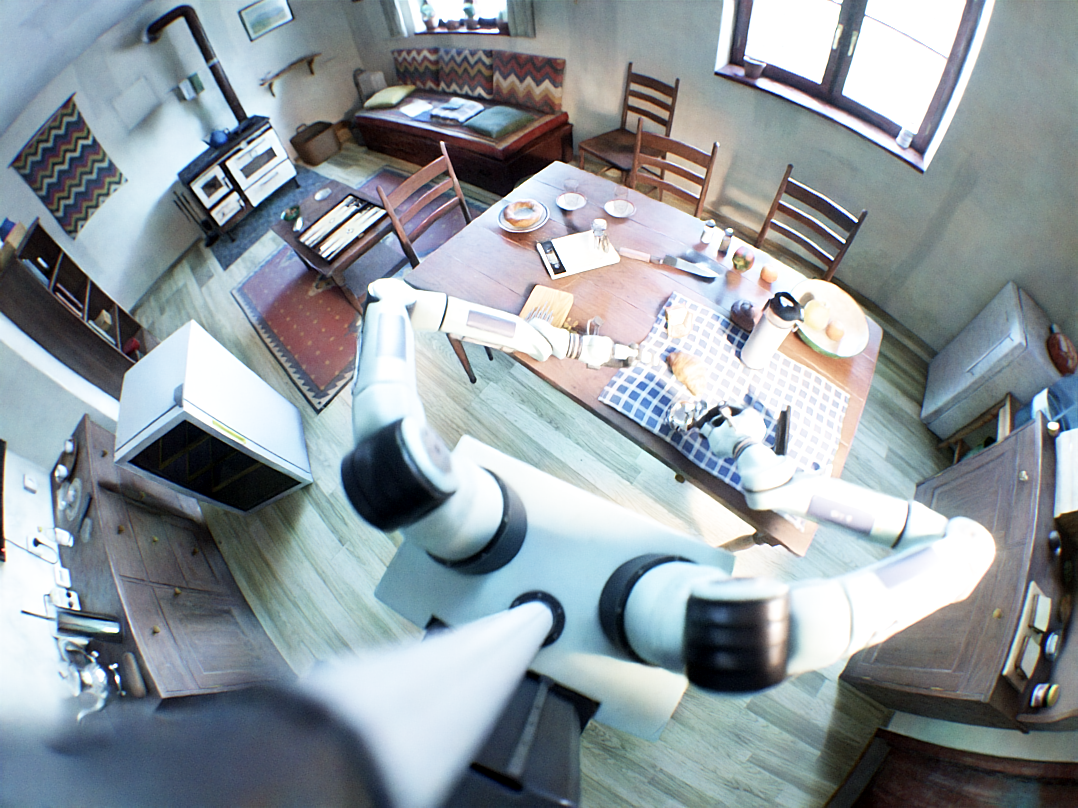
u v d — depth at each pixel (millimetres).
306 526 1664
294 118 3140
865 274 1813
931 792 456
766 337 871
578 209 1367
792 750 1002
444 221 2554
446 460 486
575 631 526
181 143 2334
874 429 1599
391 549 1594
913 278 1565
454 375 1971
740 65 1603
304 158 3310
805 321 1036
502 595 561
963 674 524
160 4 1256
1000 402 1034
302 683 61
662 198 2488
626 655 475
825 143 1470
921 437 1532
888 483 1464
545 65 2109
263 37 2286
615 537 587
